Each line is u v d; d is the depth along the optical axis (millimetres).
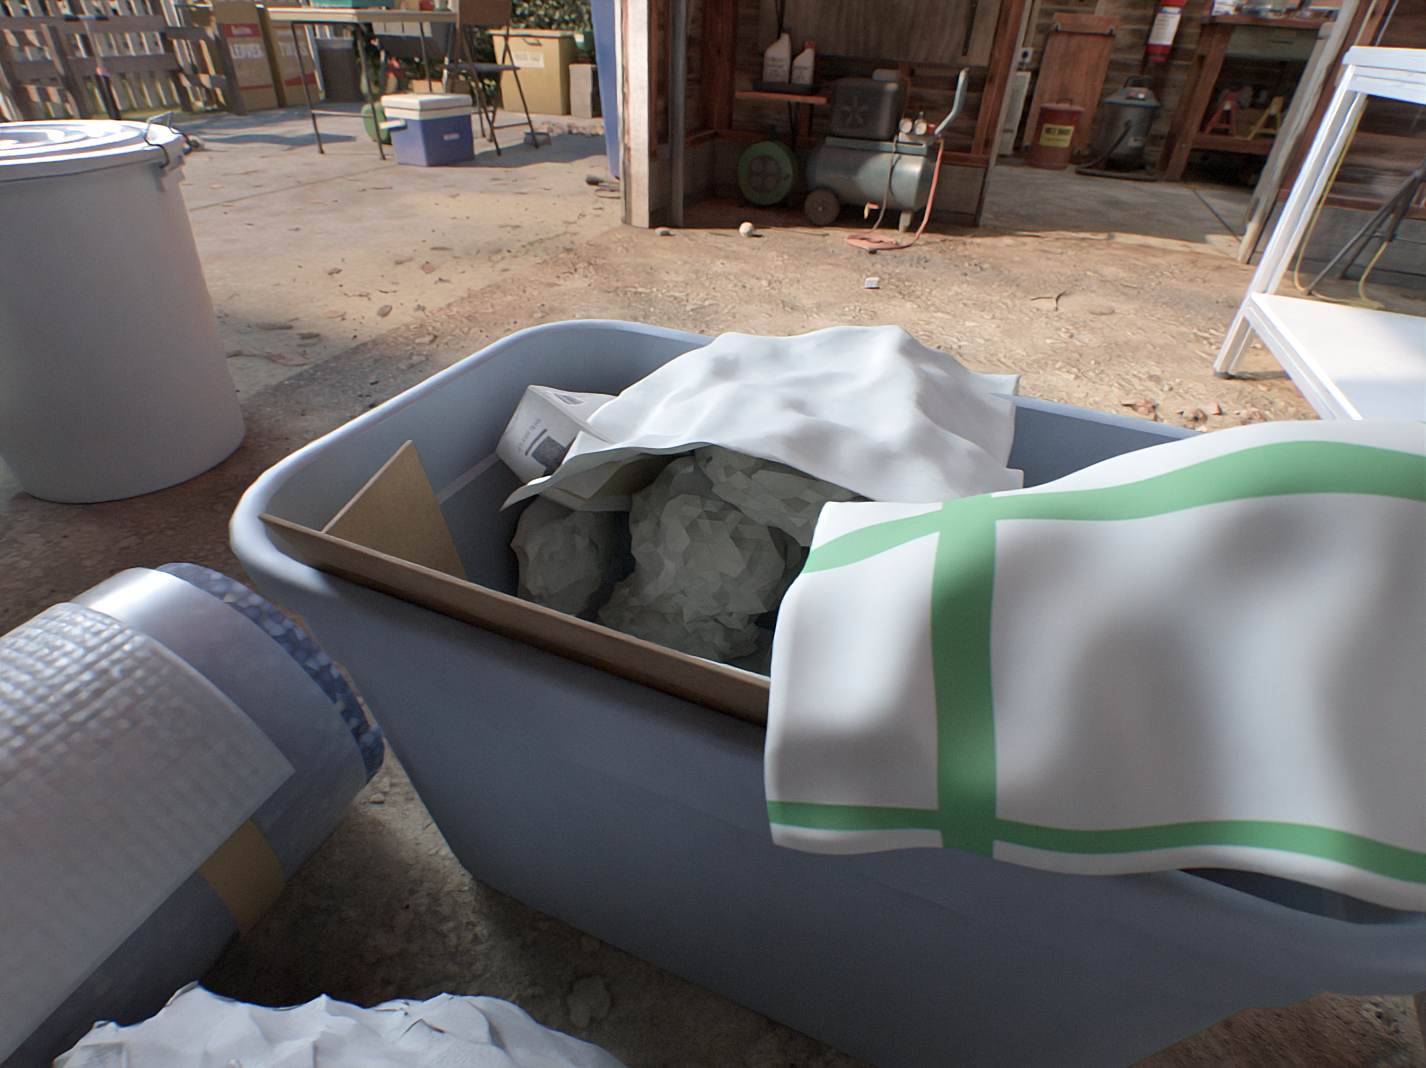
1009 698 292
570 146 4733
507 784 538
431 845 771
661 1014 647
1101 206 3795
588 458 531
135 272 1127
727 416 551
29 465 1203
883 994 504
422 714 522
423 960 676
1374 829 242
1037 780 279
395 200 3277
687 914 554
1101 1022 412
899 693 294
